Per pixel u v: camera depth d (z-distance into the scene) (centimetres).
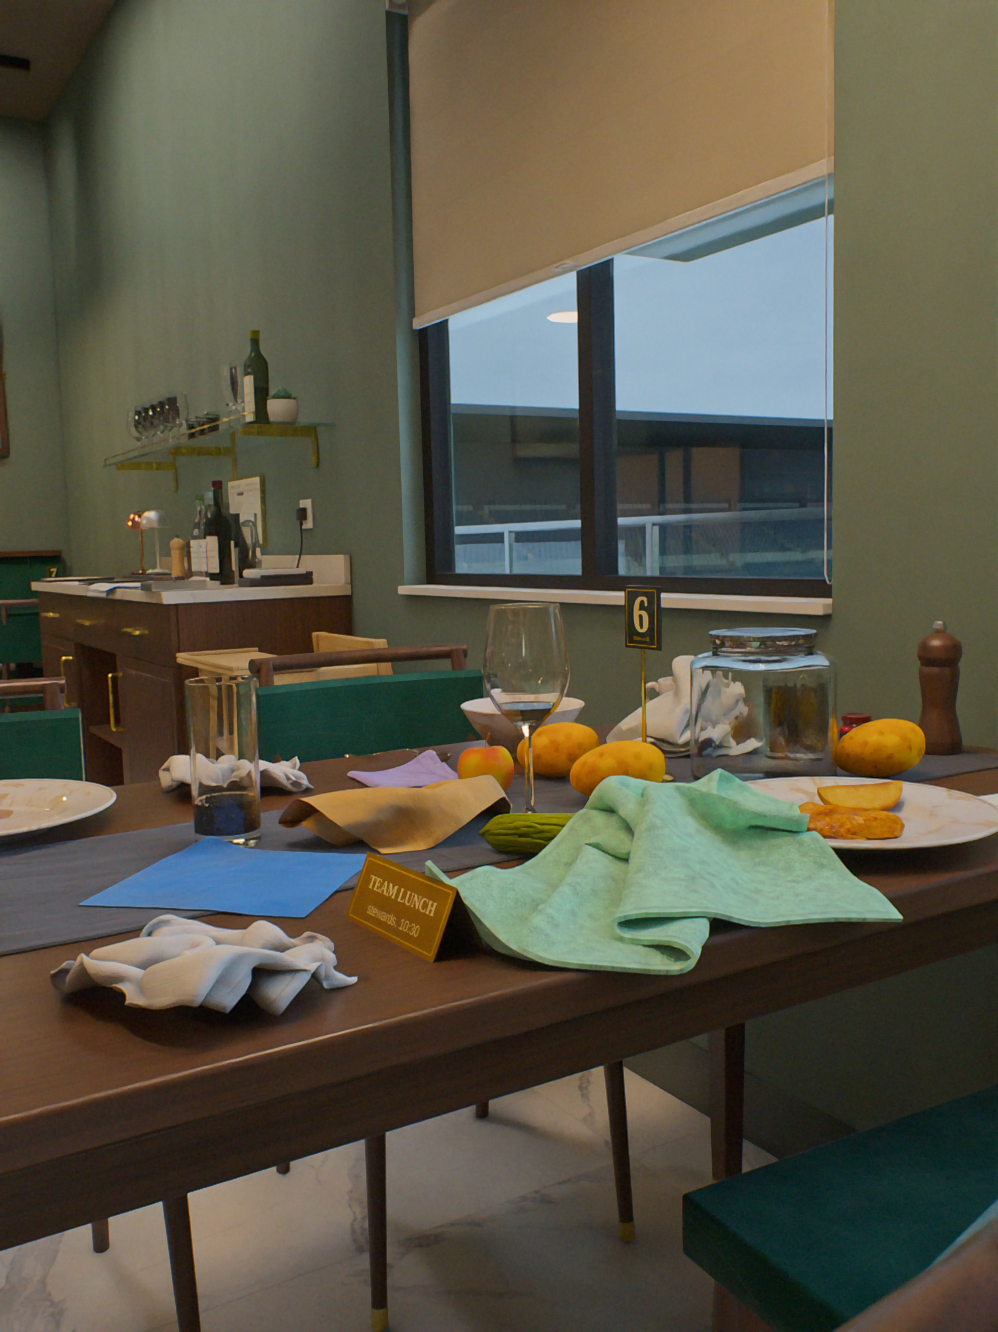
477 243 259.1
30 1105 57.8
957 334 152.5
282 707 185.1
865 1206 95.7
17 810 121.4
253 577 316.6
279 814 119.0
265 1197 185.7
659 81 204.0
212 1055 62.9
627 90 211.5
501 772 121.6
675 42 199.7
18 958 79.0
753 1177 100.5
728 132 190.4
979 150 147.8
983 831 96.0
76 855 105.1
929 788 112.8
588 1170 191.0
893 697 165.9
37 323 613.3
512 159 245.0
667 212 204.6
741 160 188.4
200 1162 68.9
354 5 293.4
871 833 99.8
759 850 94.7
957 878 92.1
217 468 411.4
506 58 244.5
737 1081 178.7
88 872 99.5
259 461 375.3
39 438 618.1
